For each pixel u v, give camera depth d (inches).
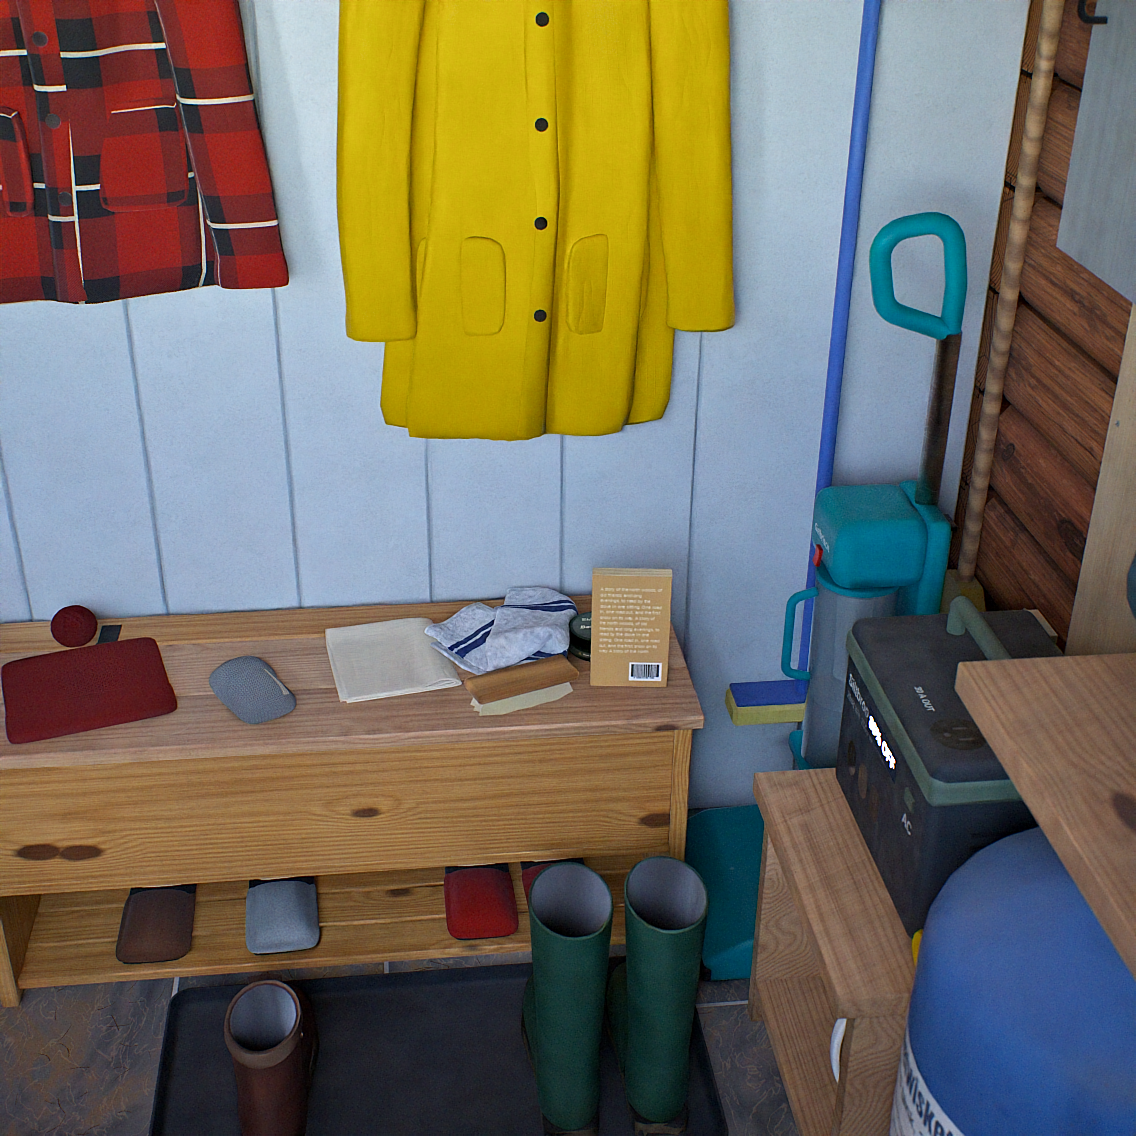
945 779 62.34
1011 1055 48.60
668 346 84.60
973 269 86.42
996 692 53.42
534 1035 81.11
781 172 82.46
